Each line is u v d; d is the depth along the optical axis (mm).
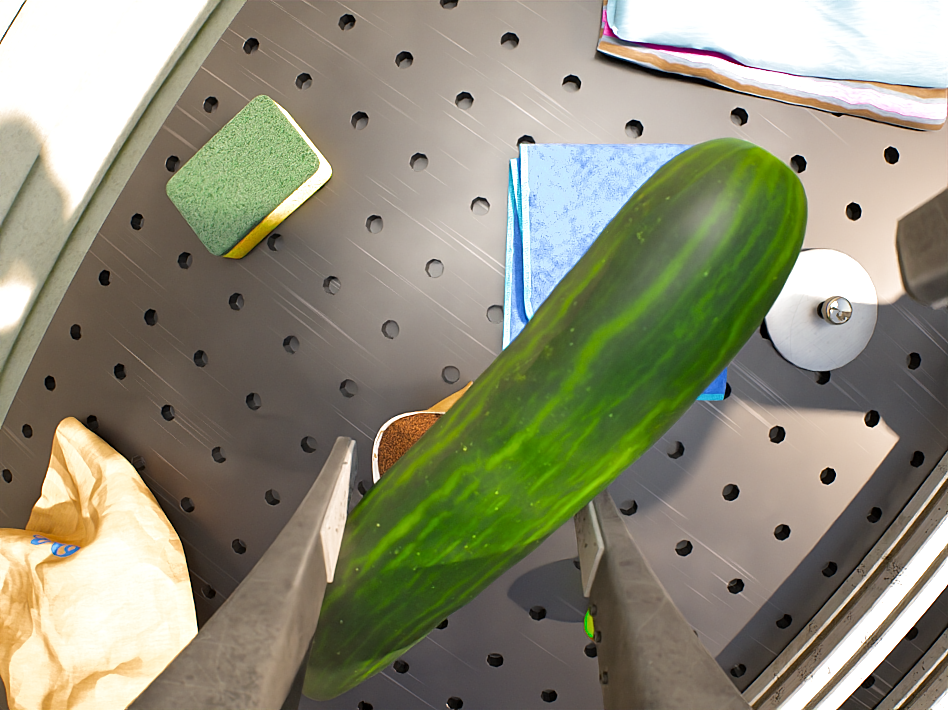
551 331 104
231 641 86
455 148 365
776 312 353
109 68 498
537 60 355
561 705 397
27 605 345
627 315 96
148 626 351
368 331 381
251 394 400
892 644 333
